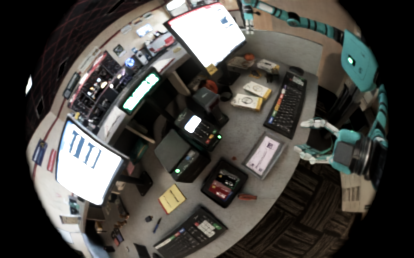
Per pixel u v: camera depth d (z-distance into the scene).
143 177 0.583
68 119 0.177
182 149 0.424
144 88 0.411
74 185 0.197
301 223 0.630
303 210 0.715
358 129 0.439
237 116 0.562
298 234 0.557
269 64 0.612
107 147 0.304
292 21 0.316
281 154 0.397
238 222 0.327
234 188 0.404
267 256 0.538
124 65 4.831
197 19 0.358
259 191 0.365
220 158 0.493
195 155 0.394
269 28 1.095
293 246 0.473
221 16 0.410
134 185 0.588
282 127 0.427
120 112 0.514
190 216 0.401
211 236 0.316
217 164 0.484
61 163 0.154
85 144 0.240
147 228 0.411
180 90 0.768
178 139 0.454
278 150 0.407
